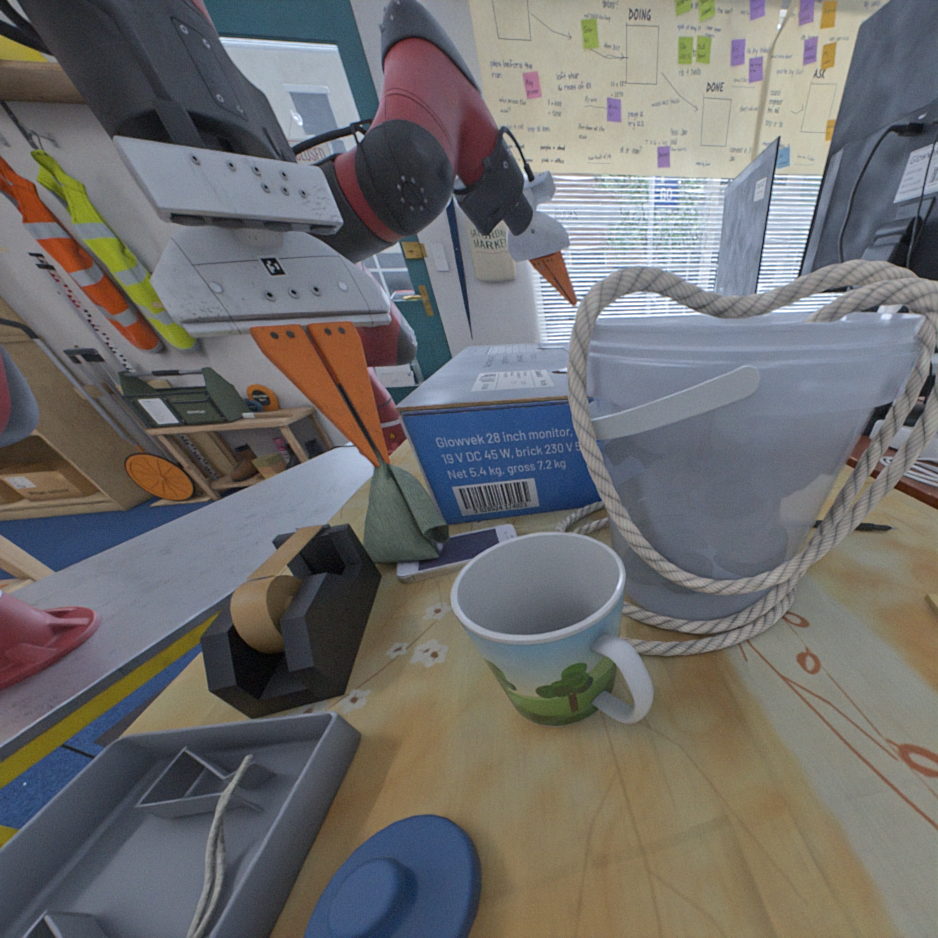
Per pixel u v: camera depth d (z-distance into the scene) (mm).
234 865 163
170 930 146
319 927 135
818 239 762
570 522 402
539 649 149
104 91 177
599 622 156
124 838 172
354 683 245
